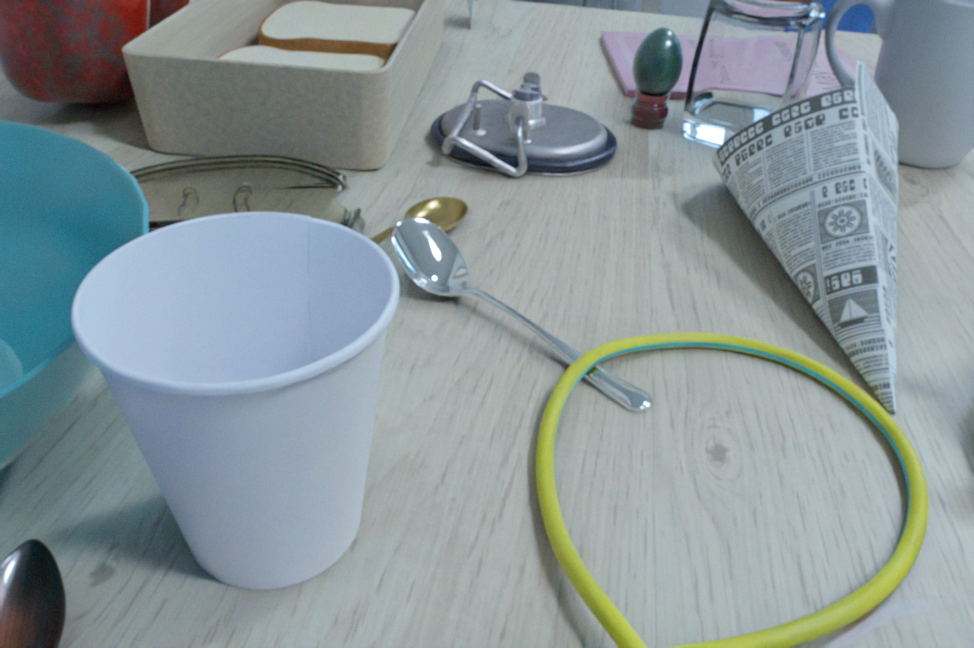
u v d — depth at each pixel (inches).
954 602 9.49
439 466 10.88
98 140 18.95
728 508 10.52
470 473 10.80
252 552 8.61
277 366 10.17
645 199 17.84
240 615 8.88
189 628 8.72
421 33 21.31
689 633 8.98
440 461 10.96
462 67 24.66
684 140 20.75
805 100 15.30
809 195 14.50
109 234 11.65
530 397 12.14
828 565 9.85
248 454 7.48
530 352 13.06
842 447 11.58
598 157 18.82
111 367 6.88
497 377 12.49
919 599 9.50
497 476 10.78
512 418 11.74
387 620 8.92
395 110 18.79
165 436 7.40
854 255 13.50
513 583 9.40
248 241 9.34
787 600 9.40
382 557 9.61
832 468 11.22
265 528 8.33
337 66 20.57
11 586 8.67
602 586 9.43
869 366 12.66
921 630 9.16
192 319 9.41
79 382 9.46
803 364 12.84
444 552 9.72
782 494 10.77
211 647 8.55
